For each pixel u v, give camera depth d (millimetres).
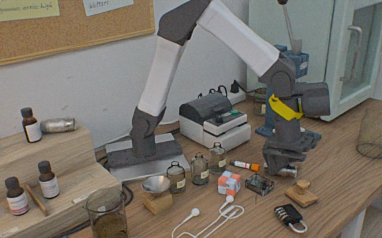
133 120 896
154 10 1027
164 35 761
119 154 965
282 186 847
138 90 1079
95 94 988
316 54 1055
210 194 832
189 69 1187
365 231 1285
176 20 739
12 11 777
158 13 1039
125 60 1016
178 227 739
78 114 974
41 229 711
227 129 984
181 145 1040
